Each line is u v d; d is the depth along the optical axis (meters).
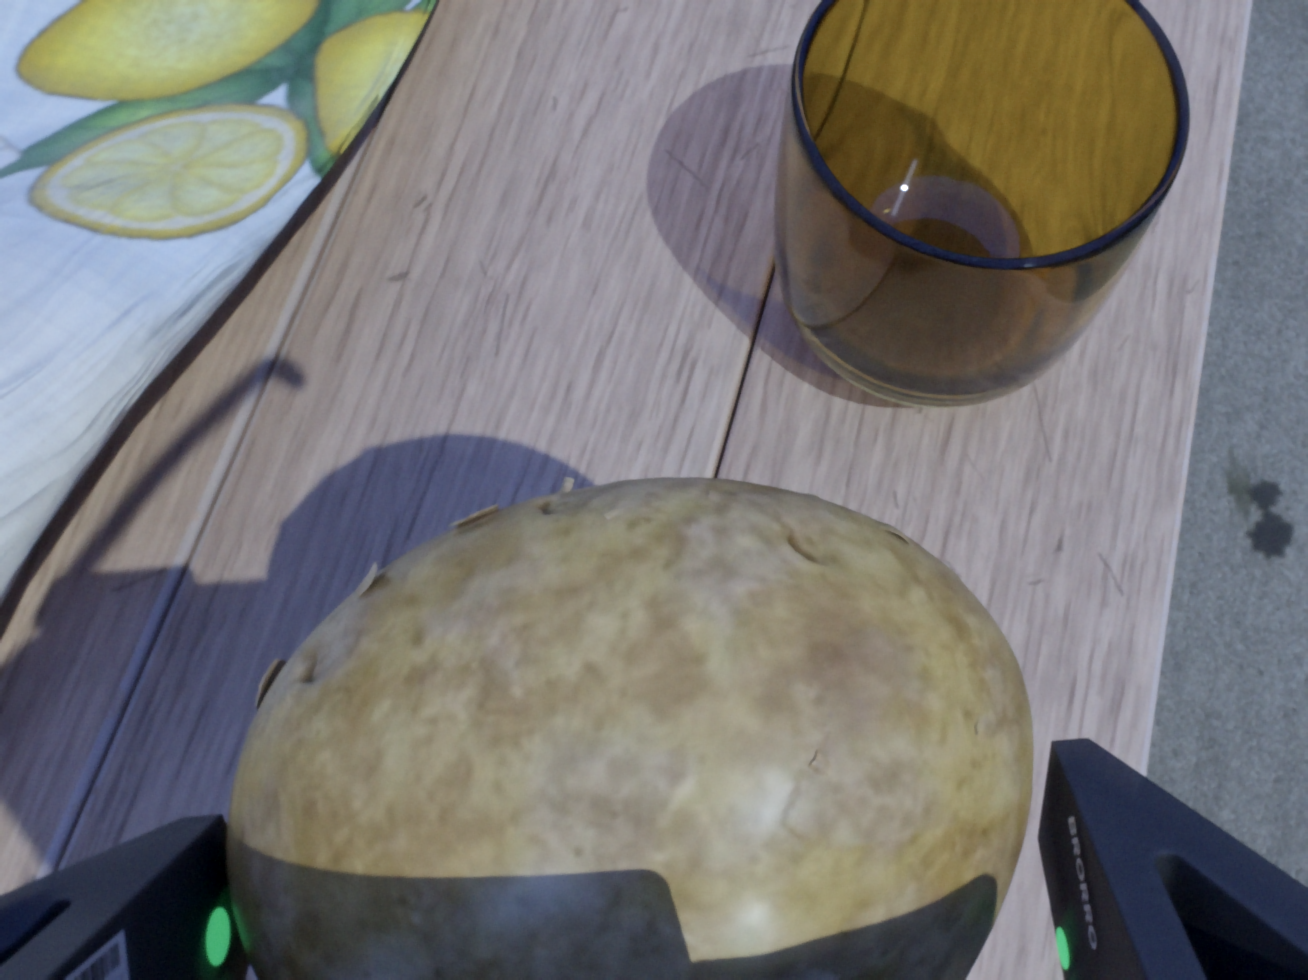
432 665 0.104
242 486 0.281
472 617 0.105
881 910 0.102
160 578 0.273
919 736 0.105
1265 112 1.227
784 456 0.289
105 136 0.289
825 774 0.100
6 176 0.281
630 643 0.102
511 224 0.308
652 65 0.326
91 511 0.278
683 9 0.332
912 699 0.105
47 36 0.311
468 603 0.106
